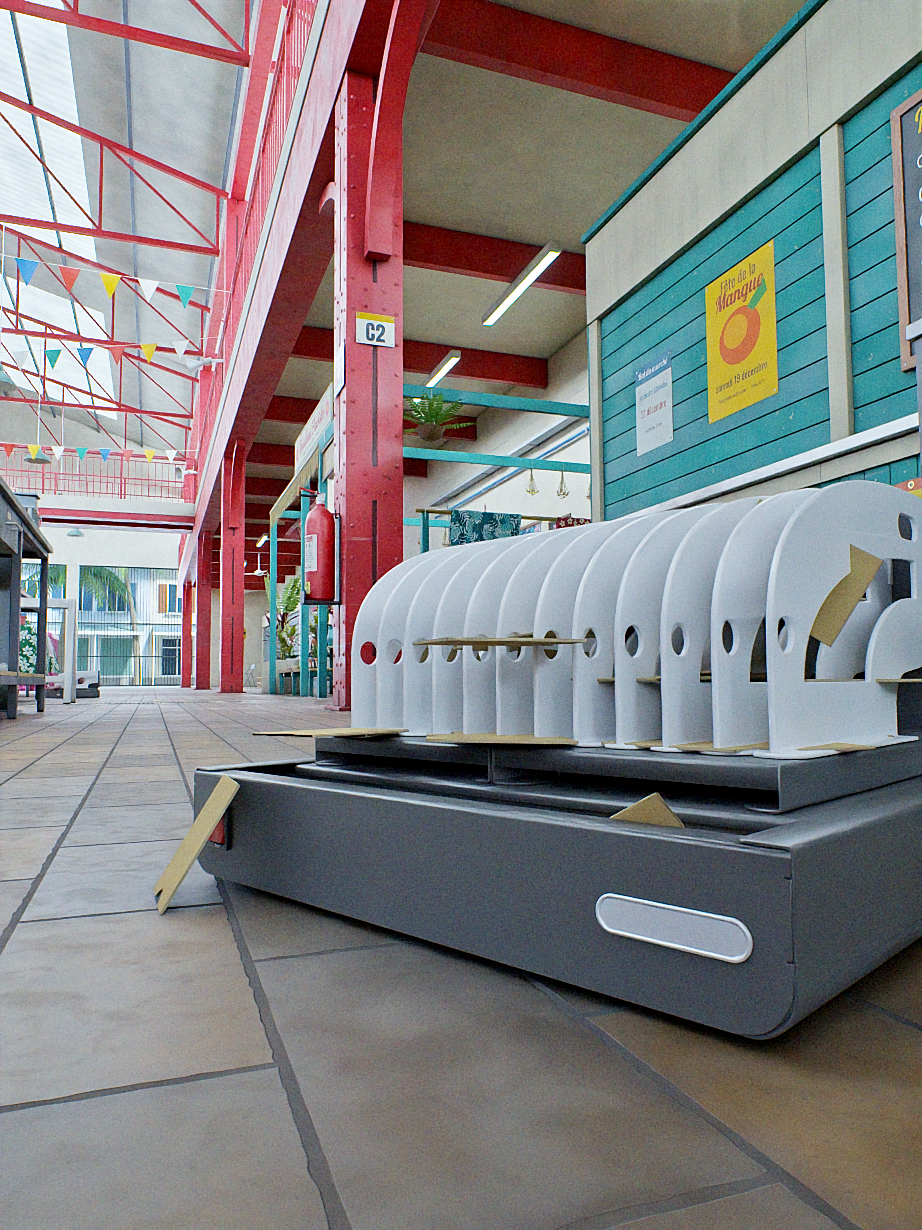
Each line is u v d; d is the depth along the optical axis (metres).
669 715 0.473
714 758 0.433
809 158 3.026
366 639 0.678
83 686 8.416
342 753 0.675
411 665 0.628
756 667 0.620
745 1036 0.325
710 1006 0.333
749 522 0.487
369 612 0.682
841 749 0.448
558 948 0.386
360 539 4.249
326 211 5.543
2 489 3.001
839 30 2.853
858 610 0.602
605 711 0.535
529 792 0.496
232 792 0.541
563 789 0.499
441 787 0.547
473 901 0.424
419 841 0.454
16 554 3.512
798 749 0.442
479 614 0.594
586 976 0.375
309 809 0.524
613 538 0.551
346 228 4.332
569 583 0.566
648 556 0.523
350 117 4.376
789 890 0.313
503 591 0.613
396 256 4.414
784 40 3.088
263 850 0.558
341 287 4.419
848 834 0.353
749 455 3.305
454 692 0.616
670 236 3.775
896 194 2.640
